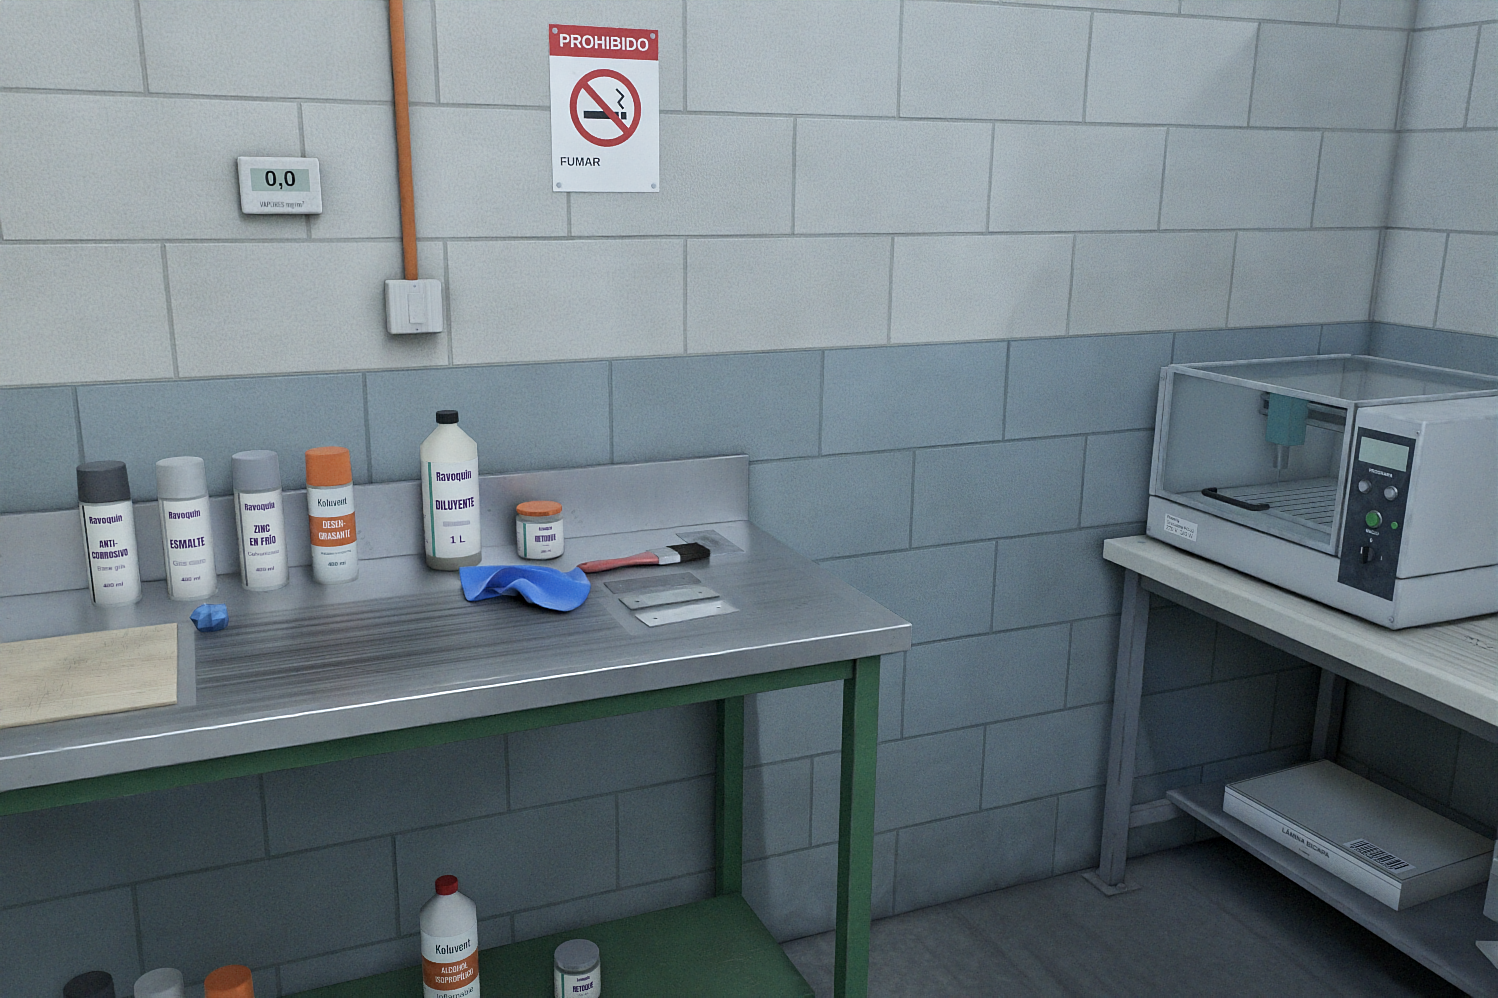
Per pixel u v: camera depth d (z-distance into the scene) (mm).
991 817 2713
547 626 1751
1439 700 1937
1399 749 2848
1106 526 2650
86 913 2016
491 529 2109
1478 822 2686
